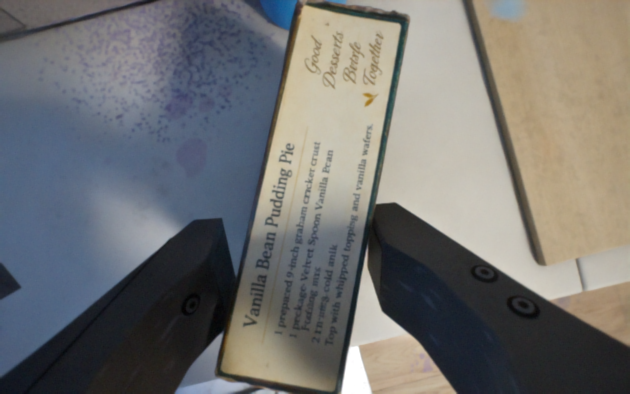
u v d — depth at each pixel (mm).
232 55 178
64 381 52
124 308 66
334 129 88
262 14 181
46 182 163
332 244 84
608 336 54
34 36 169
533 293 63
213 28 178
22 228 160
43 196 162
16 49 168
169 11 177
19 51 168
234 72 177
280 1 151
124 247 163
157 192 167
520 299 61
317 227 84
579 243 179
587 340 53
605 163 185
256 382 80
